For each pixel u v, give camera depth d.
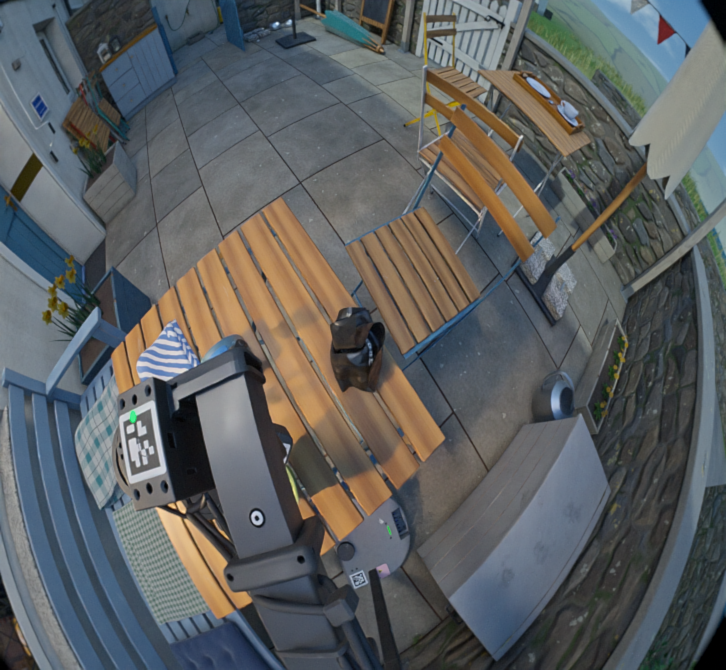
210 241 1.418
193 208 1.500
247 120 1.786
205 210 1.491
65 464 0.480
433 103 0.770
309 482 0.414
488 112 0.605
